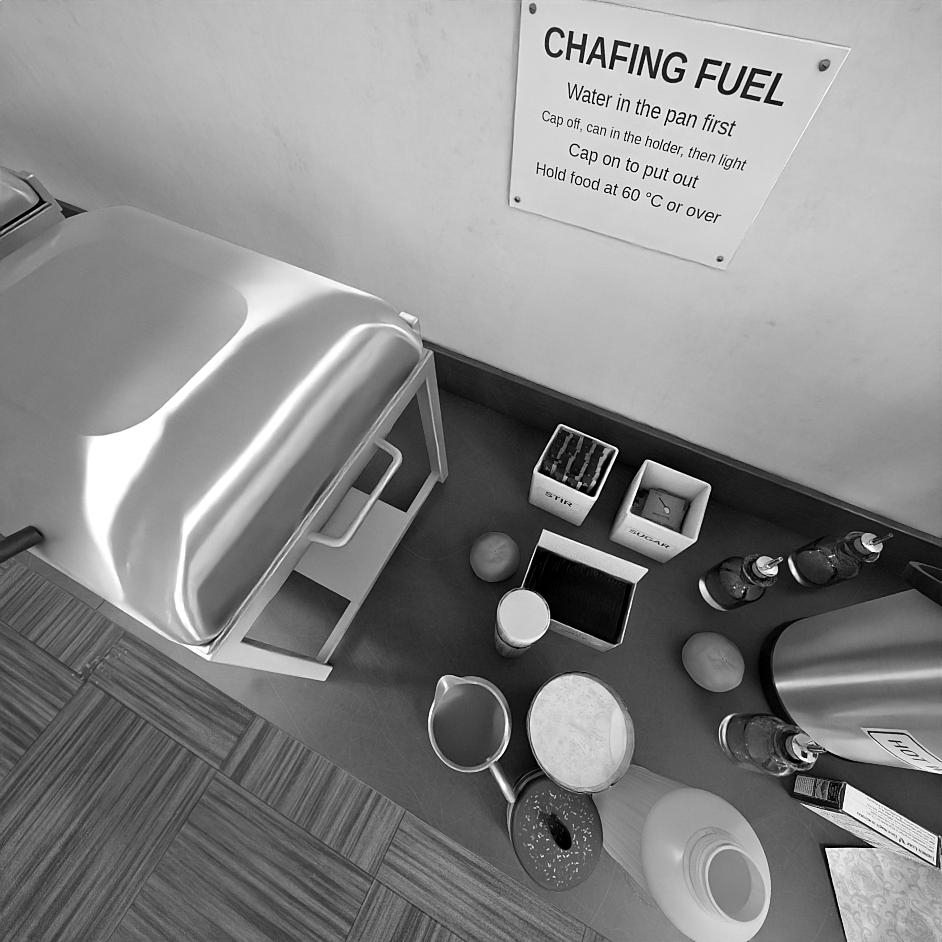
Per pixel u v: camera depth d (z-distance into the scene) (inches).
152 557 10.48
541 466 23.11
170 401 11.71
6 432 11.36
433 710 16.67
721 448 22.65
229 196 24.21
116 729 49.22
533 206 16.72
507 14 12.65
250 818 45.55
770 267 14.84
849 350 15.85
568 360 22.55
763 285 15.40
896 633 14.46
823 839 18.23
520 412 27.03
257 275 14.19
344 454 14.20
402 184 18.69
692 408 21.37
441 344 26.22
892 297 13.95
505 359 24.70
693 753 19.62
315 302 13.69
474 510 25.03
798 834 18.30
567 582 20.25
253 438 11.86
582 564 20.77
